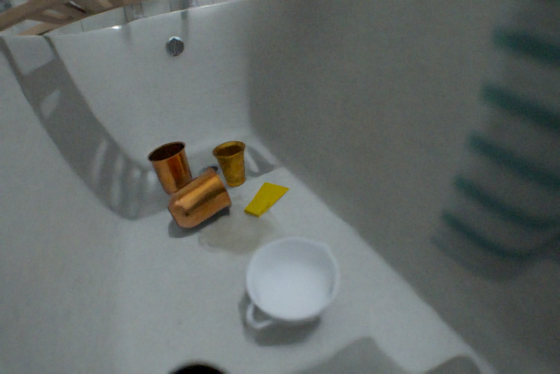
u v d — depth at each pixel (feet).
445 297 0.955
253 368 0.833
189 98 2.349
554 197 0.323
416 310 0.938
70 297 0.766
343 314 0.985
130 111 2.056
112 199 1.554
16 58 0.747
